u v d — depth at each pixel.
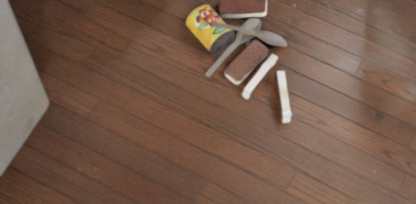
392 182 1.873
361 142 1.928
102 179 1.855
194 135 1.924
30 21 2.095
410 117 1.971
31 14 2.107
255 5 2.094
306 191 1.853
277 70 2.034
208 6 2.061
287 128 1.942
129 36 2.078
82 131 1.922
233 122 1.947
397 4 2.164
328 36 2.098
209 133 1.928
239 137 1.925
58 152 1.890
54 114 1.945
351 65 2.049
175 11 2.127
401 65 2.055
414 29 2.119
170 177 1.862
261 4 2.092
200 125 1.939
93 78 2.004
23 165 1.870
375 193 1.856
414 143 1.932
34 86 1.714
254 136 1.927
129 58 2.040
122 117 1.945
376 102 1.991
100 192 1.838
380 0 2.170
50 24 2.091
